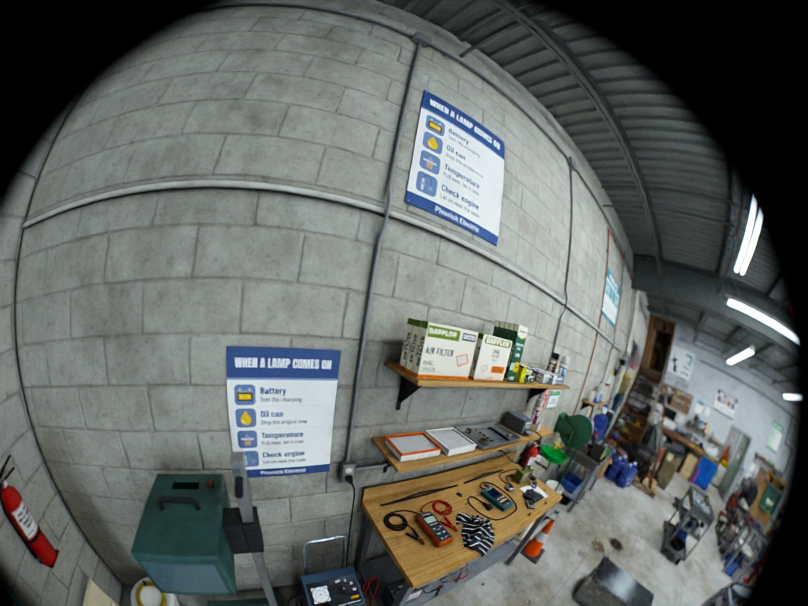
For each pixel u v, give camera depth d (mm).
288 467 1103
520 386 1201
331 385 1053
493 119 803
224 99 370
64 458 523
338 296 931
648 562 1368
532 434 1579
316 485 1215
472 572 1569
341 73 470
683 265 1535
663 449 4048
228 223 648
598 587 1141
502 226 1122
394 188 835
